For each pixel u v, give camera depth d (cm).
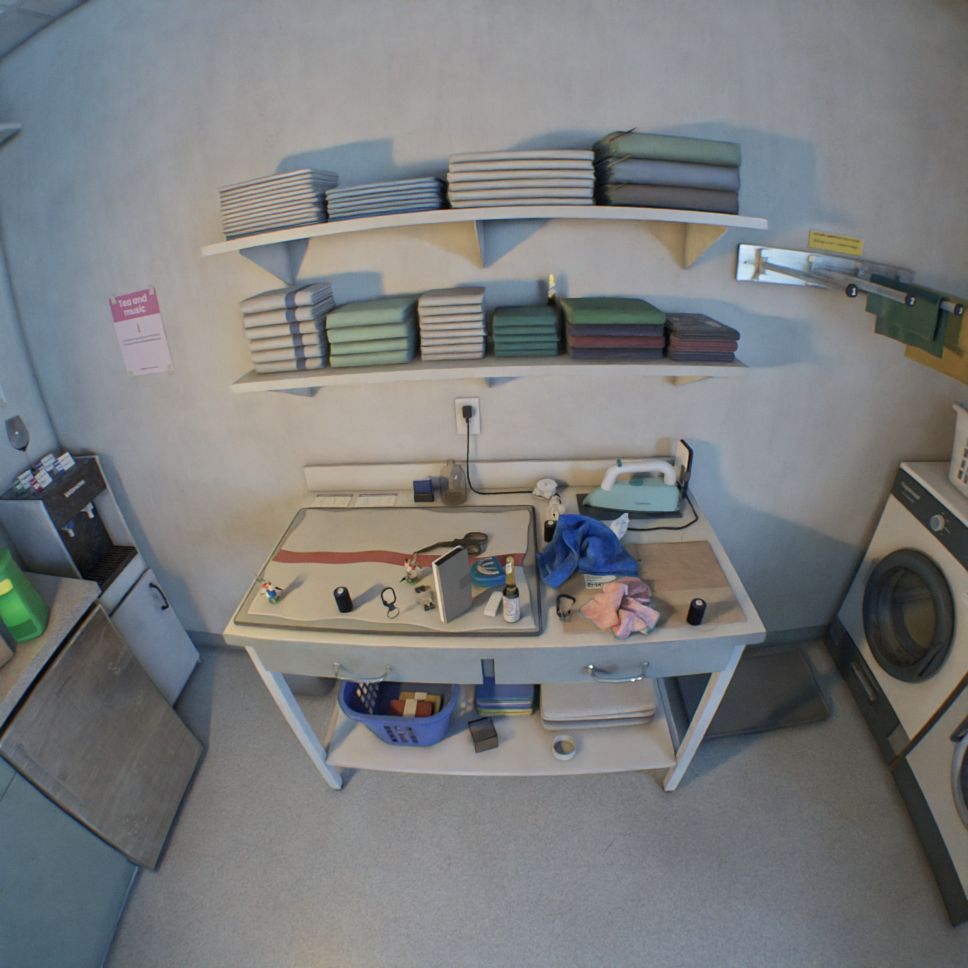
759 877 109.5
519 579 113.8
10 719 74.5
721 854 119.5
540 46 91.7
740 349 129.5
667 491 133.3
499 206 89.5
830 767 137.9
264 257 106.4
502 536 129.0
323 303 111.1
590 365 103.9
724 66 90.2
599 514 137.1
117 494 163.1
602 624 99.9
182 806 134.4
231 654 202.8
